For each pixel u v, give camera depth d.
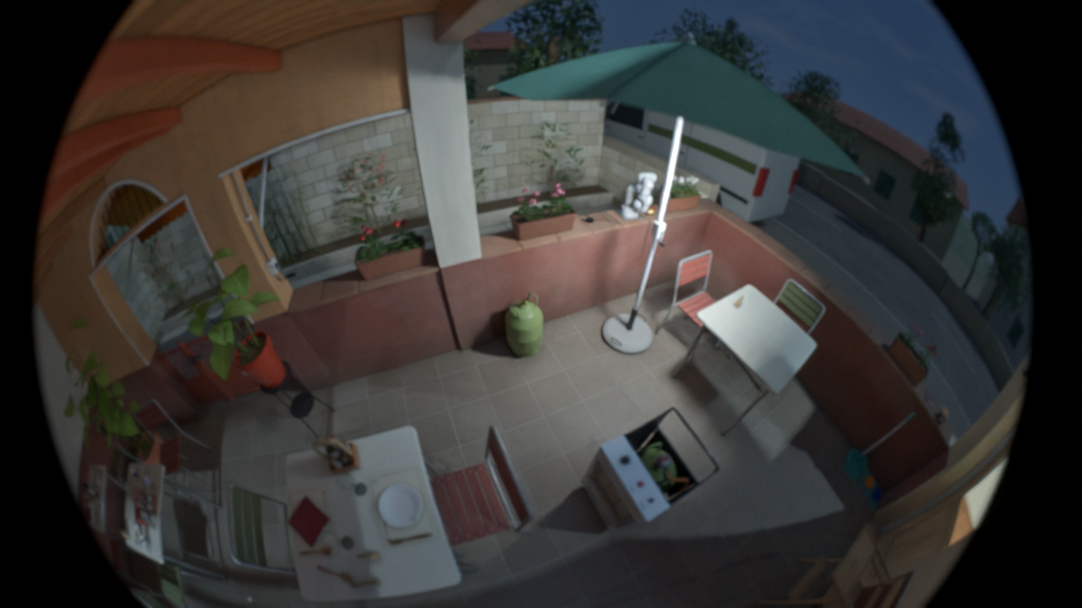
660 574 1.241
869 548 0.464
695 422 2.059
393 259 1.909
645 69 0.850
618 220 2.554
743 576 1.082
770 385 1.445
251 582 0.806
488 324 2.566
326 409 2.107
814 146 0.718
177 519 0.818
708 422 2.045
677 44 1.116
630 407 2.207
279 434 1.852
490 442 1.342
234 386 1.924
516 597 1.194
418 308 2.196
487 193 4.481
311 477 1.063
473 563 1.357
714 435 1.954
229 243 1.227
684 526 1.468
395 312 2.128
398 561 0.846
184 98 0.536
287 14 0.441
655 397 2.261
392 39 1.039
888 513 0.783
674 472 1.327
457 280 2.152
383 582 0.759
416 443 1.279
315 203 3.395
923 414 0.823
